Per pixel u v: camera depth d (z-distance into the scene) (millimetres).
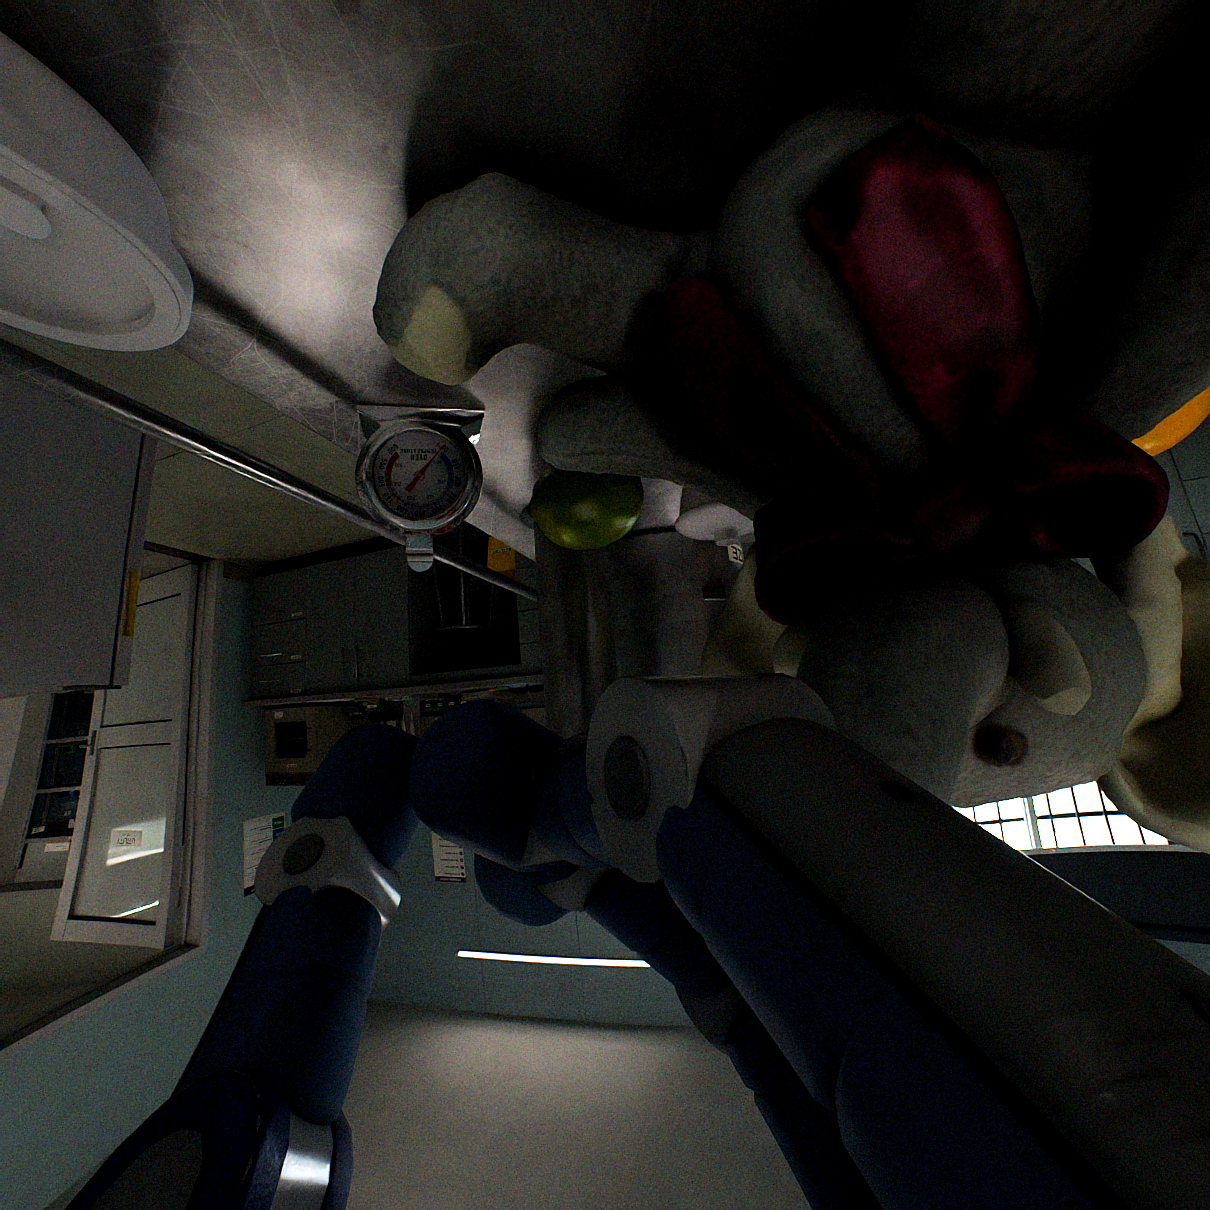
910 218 91
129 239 107
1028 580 124
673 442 186
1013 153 103
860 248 94
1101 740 118
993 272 91
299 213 143
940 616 95
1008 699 119
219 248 151
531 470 337
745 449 137
